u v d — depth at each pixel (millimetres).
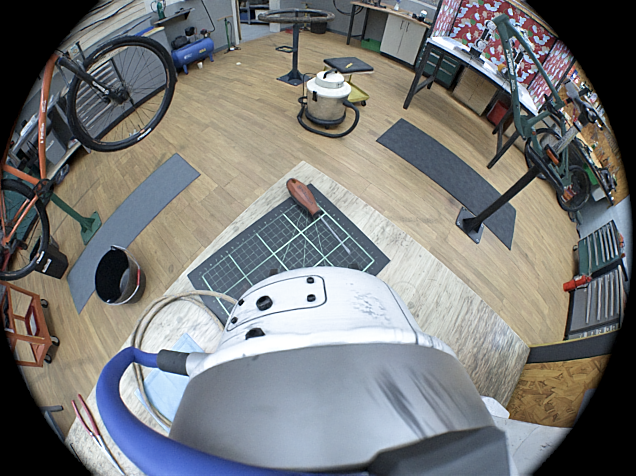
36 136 748
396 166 1584
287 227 325
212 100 1845
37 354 574
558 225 1593
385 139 1696
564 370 143
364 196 1447
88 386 752
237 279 291
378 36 2672
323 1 2496
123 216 1280
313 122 1636
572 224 1664
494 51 1244
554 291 1247
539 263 1354
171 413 205
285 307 62
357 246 320
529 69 1059
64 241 1147
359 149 1623
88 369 809
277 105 1809
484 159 1788
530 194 1702
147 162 1493
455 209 1475
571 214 1747
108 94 611
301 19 1178
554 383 148
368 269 308
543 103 829
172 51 1794
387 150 1648
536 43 729
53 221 1206
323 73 1348
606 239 838
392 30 2106
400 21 1902
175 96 1916
